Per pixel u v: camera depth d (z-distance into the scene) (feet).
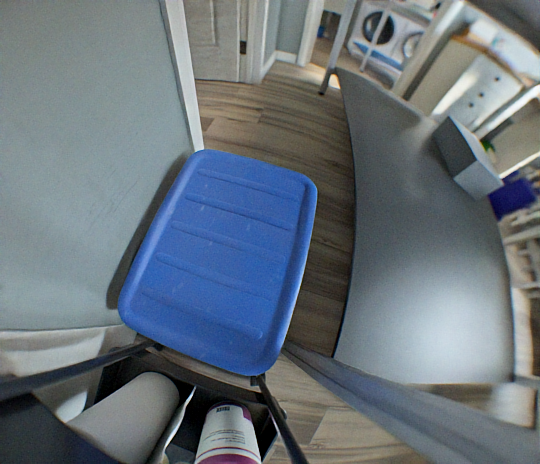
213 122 2.666
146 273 1.137
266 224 1.202
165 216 1.241
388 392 0.359
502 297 0.793
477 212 1.207
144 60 0.652
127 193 1.046
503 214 1.499
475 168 0.993
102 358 0.761
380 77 3.912
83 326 0.949
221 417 0.933
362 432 1.212
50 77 0.322
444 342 0.836
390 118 1.720
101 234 0.942
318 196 2.166
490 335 0.705
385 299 1.036
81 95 0.483
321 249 1.956
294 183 1.296
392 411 0.312
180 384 1.240
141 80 0.723
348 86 1.963
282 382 1.554
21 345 0.504
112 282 1.166
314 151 2.412
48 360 0.671
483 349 0.684
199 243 1.182
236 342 0.992
